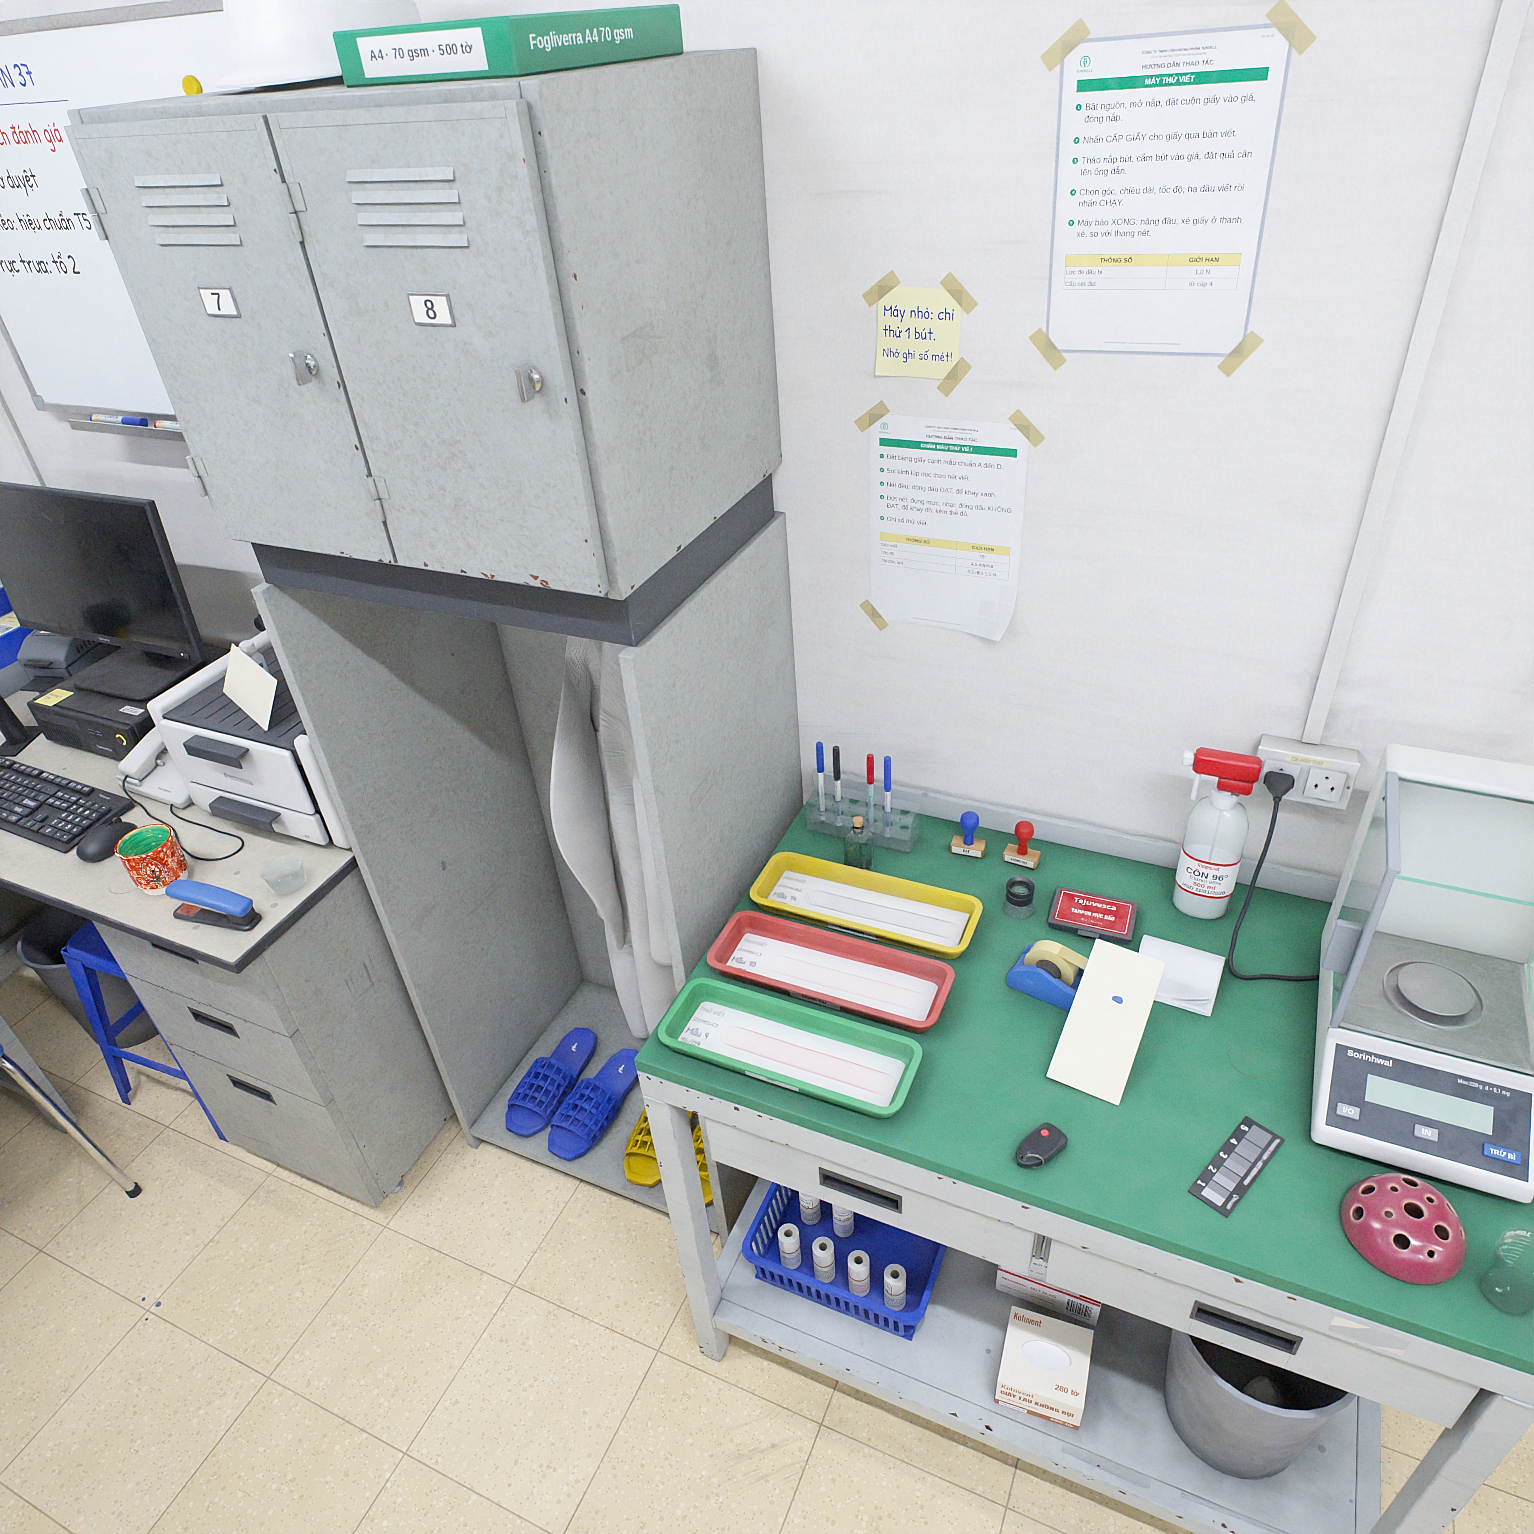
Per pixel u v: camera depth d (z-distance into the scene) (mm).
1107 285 1171
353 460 1174
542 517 1110
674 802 1361
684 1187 1463
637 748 1274
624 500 1115
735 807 1546
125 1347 1856
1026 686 1505
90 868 1755
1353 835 1425
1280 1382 1538
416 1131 2058
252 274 1085
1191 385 1195
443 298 1004
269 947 1627
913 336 1290
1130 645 1404
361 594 1354
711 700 1402
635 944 2013
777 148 1234
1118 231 1137
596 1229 1983
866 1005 1363
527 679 1917
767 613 1515
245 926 1603
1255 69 1012
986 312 1242
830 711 1679
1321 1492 1426
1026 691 1510
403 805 1742
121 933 1753
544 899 2189
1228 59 1016
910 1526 1563
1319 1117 1144
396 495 1178
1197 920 1453
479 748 1896
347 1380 1787
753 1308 1683
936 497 1397
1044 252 1180
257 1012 1702
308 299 1073
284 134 976
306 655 1496
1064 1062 1258
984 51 1096
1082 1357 1525
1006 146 1137
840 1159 1258
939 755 1638
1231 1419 1345
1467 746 1295
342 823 1648
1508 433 1095
